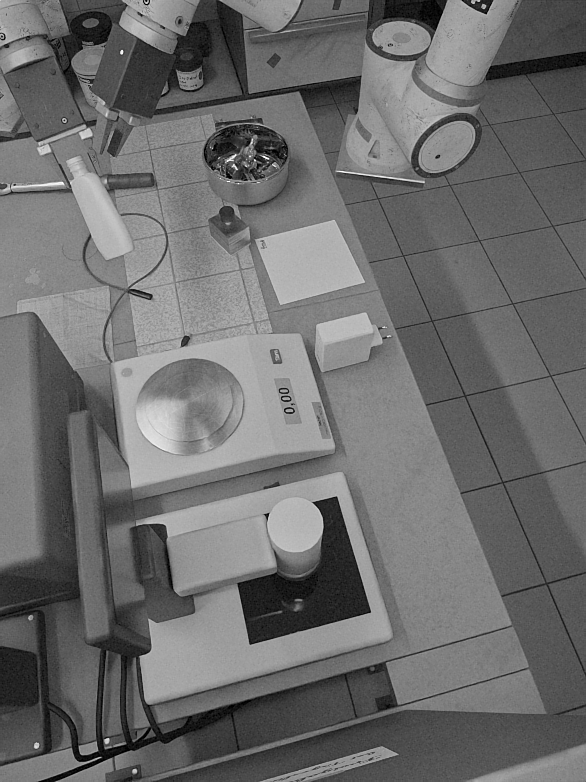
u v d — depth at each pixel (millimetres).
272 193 1064
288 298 979
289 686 706
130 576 455
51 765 1411
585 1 2361
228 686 706
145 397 822
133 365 852
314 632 697
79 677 712
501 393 1885
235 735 1441
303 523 562
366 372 912
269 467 821
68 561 643
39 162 1143
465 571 768
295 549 551
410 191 2315
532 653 1521
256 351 865
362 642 692
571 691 1478
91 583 388
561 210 2261
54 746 677
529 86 2623
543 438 1809
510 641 727
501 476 1753
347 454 847
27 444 642
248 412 814
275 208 1078
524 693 699
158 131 1180
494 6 742
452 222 2235
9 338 708
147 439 793
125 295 987
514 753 217
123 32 666
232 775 454
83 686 707
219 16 2557
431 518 802
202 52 2440
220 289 988
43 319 963
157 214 1071
